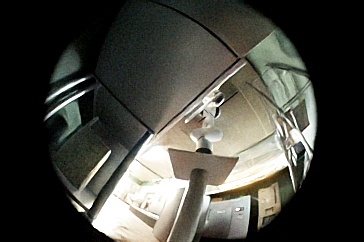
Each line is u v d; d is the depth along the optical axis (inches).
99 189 21.35
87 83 18.42
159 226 30.98
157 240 21.12
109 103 25.68
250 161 131.00
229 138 101.21
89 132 17.83
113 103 25.08
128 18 8.08
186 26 8.05
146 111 16.32
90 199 11.11
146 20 8.21
